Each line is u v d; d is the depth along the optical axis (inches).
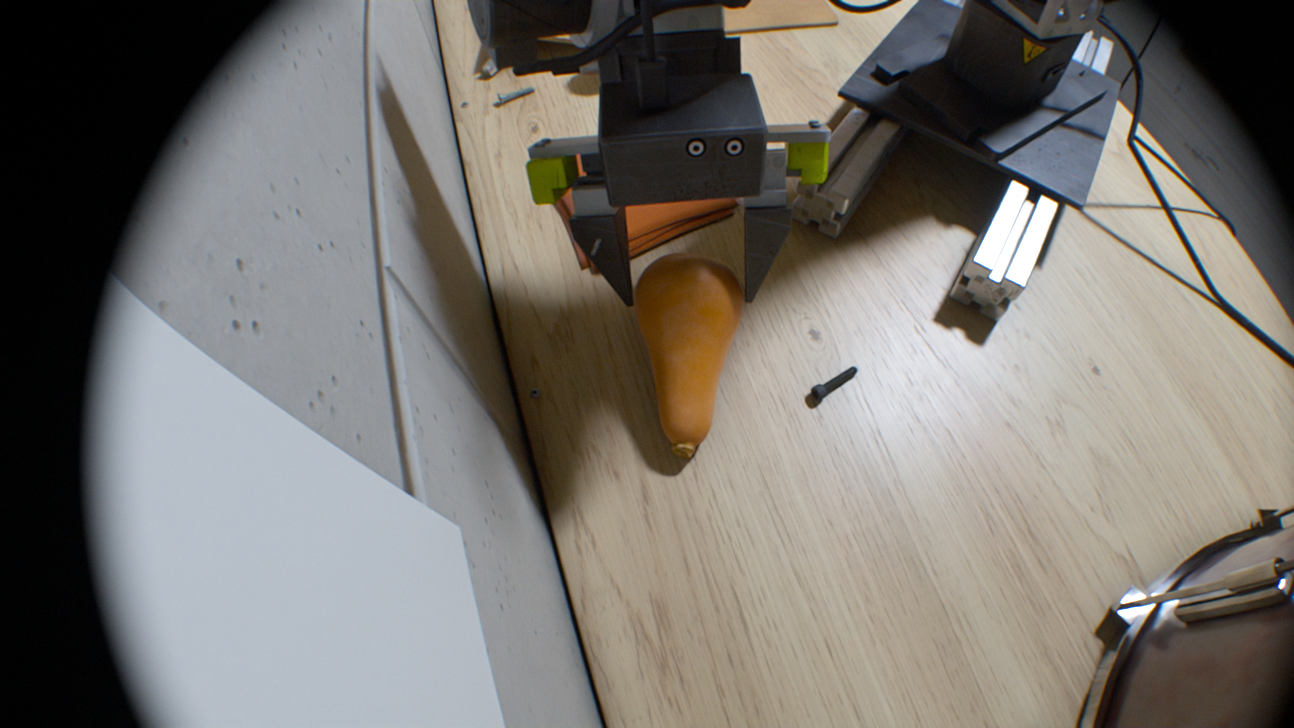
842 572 12.46
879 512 12.99
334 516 3.84
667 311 12.23
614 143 7.93
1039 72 14.28
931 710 11.41
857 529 12.83
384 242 7.12
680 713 11.30
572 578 12.26
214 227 3.27
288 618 2.95
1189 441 13.93
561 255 15.53
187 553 2.32
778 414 13.86
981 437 13.78
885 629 12.02
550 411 13.74
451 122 17.67
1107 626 12.10
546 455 13.31
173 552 2.22
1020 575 12.51
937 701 11.48
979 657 11.83
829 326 14.87
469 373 9.99
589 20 8.86
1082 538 12.87
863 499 13.10
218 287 3.21
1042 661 11.80
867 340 14.73
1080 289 15.67
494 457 9.88
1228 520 13.11
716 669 11.64
